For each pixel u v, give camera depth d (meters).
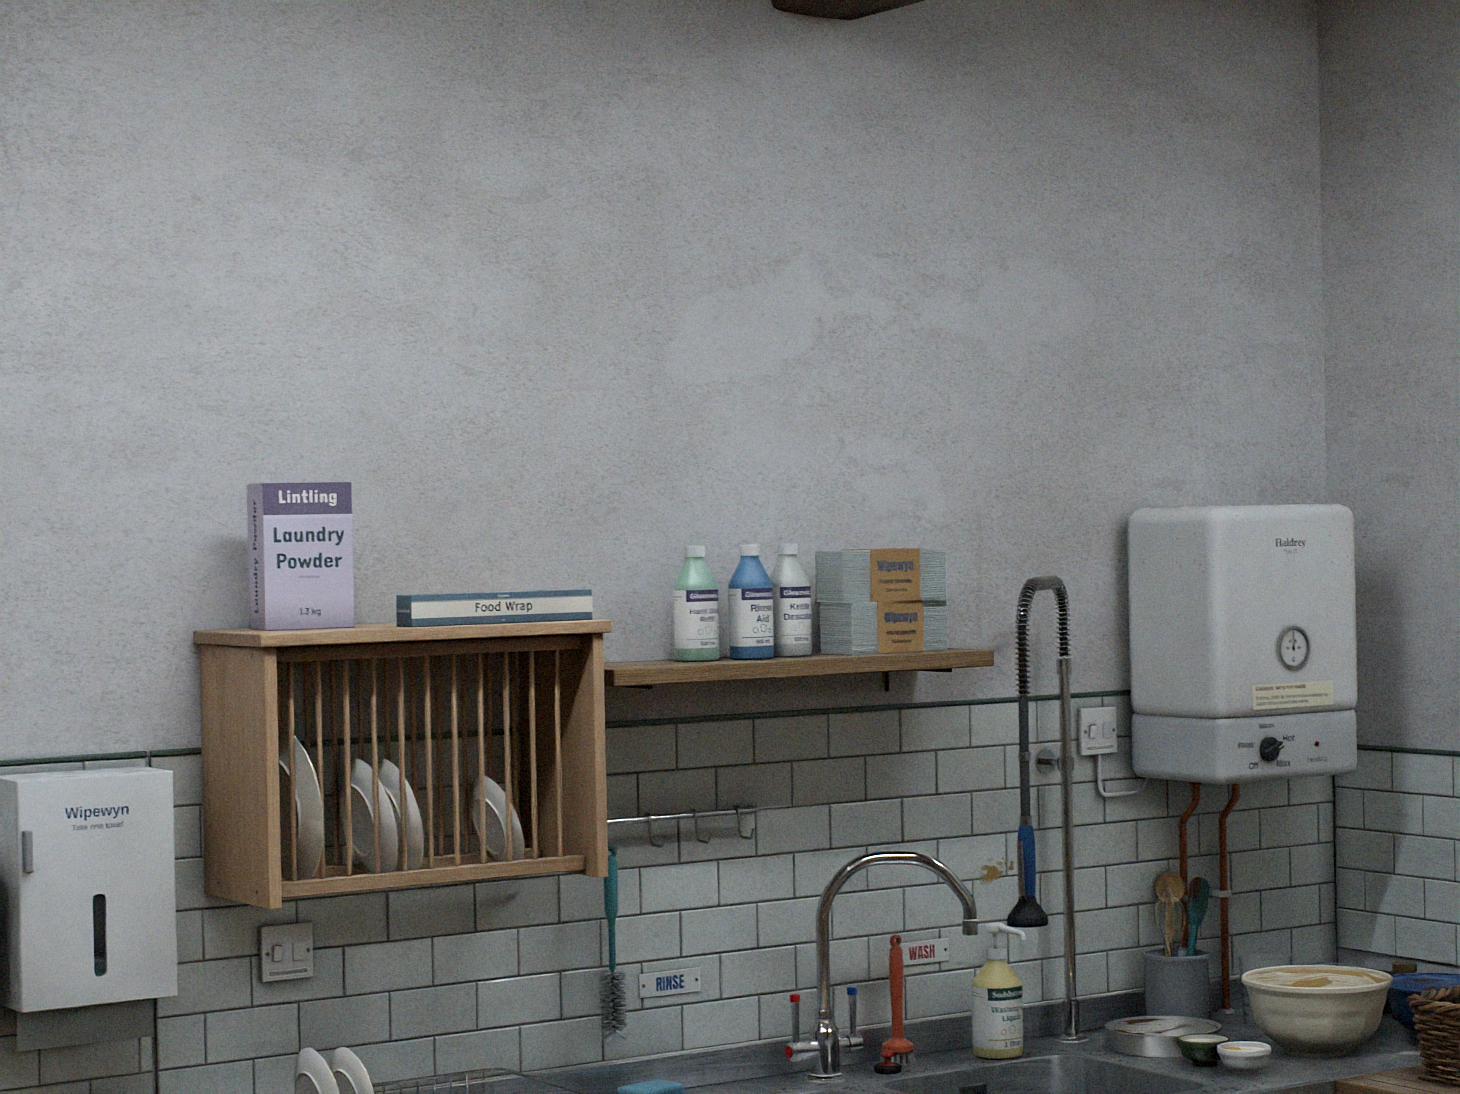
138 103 4.352
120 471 4.333
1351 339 5.621
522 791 4.685
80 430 4.300
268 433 4.464
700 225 4.896
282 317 4.478
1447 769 5.422
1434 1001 4.753
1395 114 5.512
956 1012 5.170
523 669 4.674
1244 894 5.550
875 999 5.073
